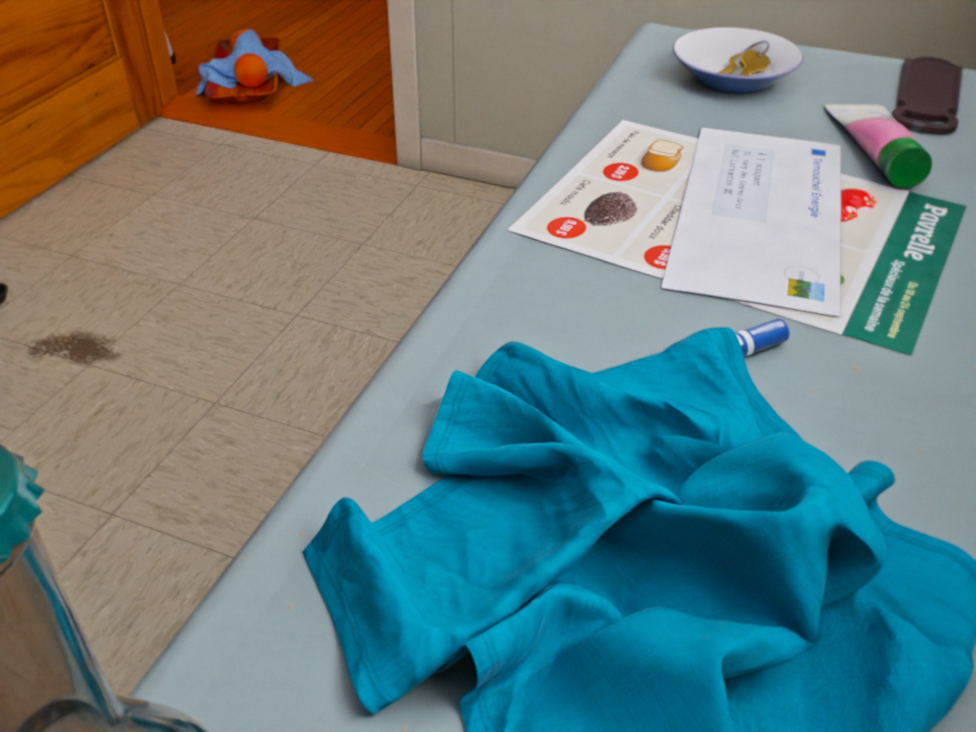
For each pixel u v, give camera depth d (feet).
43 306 6.801
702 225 2.079
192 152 8.601
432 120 8.037
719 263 1.963
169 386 6.137
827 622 1.263
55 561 5.054
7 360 6.336
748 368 1.719
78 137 8.200
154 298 6.878
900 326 1.812
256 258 7.279
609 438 1.554
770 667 1.158
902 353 1.752
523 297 1.885
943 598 1.289
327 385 6.148
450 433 1.560
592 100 2.580
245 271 7.144
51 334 6.553
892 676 1.177
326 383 6.163
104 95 8.365
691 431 1.517
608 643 1.168
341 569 1.325
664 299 1.881
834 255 1.989
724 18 6.614
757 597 1.250
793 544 1.169
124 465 5.596
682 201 2.169
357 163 8.447
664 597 1.298
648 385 1.638
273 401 6.029
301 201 7.937
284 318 6.697
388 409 1.631
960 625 1.252
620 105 2.563
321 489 1.488
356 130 8.922
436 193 8.043
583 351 1.755
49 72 7.766
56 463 5.608
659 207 2.148
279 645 1.275
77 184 8.151
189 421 5.886
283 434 5.798
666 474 1.491
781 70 2.629
